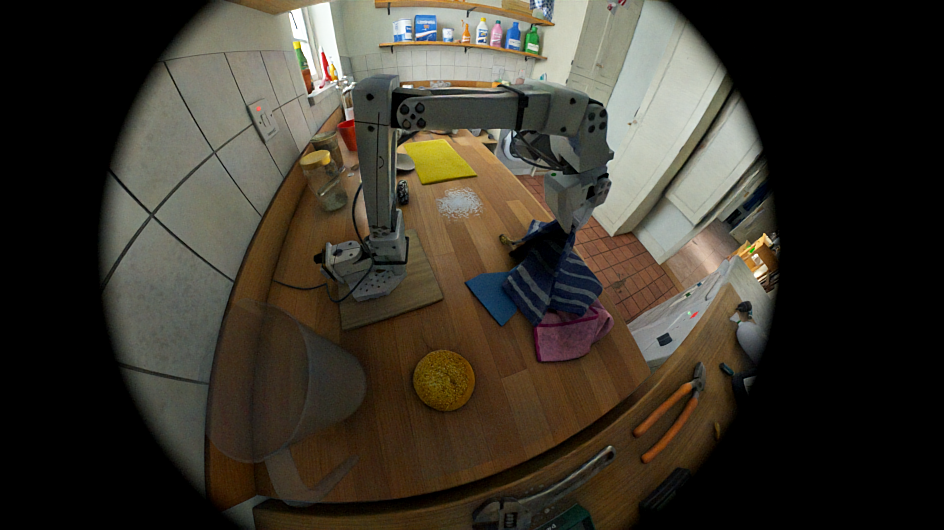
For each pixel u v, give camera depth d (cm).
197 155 15.2
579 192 16.2
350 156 59.3
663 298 118.4
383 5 93.9
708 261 143.3
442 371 19.5
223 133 19.5
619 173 138.0
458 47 140.3
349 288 28.6
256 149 28.4
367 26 109.6
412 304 27.2
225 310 18.8
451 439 17.5
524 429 17.7
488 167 54.0
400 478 14.5
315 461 14.5
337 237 36.3
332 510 11.7
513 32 121.8
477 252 34.3
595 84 134.1
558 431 17.1
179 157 12.4
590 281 26.1
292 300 27.7
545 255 29.0
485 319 26.8
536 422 18.1
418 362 23.1
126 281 6.5
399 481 14.2
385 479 14.3
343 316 25.7
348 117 61.5
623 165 131.7
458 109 10.3
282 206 36.3
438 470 15.2
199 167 15.8
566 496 11.8
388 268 27.4
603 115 9.9
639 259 145.7
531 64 159.8
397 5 97.3
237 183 23.7
